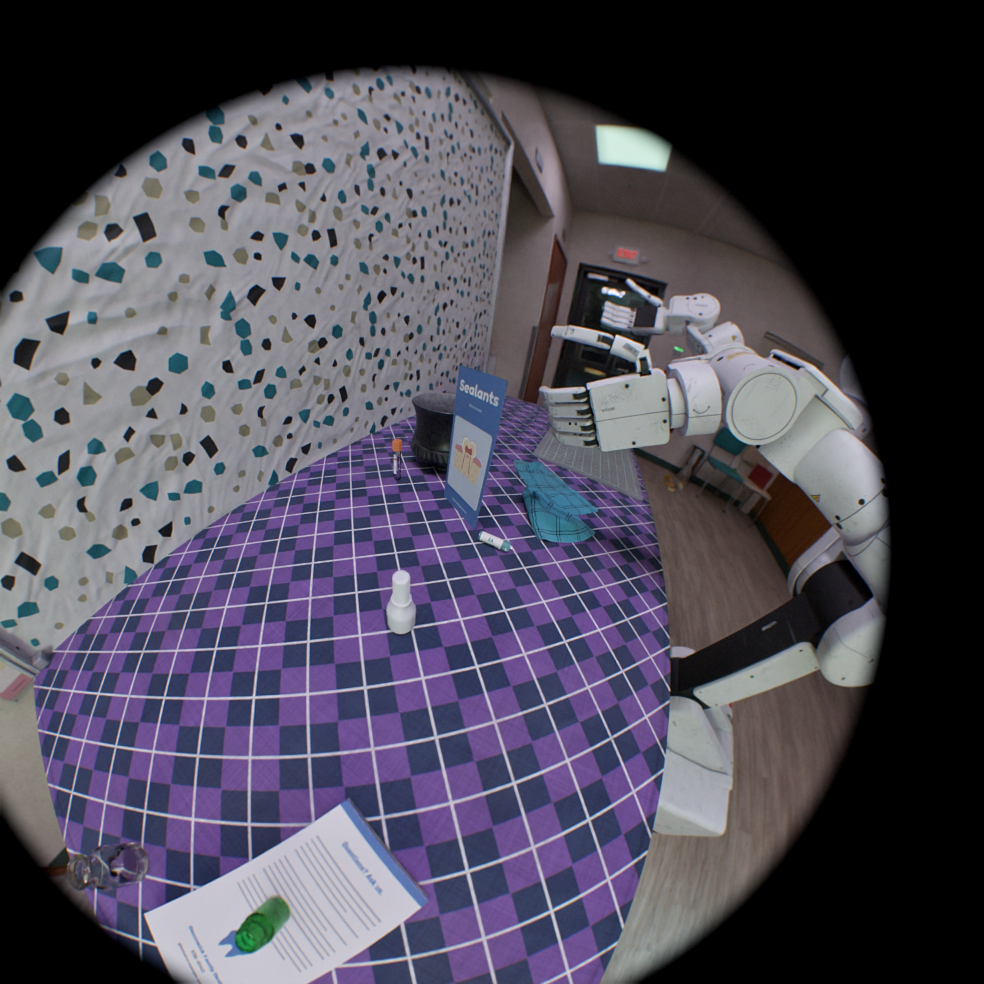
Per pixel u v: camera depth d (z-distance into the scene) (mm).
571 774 174
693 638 1049
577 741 194
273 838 137
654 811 135
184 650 242
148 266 146
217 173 122
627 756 176
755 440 132
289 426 448
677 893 318
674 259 1286
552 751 190
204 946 60
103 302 132
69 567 210
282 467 479
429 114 195
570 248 1843
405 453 574
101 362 165
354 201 269
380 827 152
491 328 891
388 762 189
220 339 271
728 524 1914
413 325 573
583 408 242
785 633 224
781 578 1350
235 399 338
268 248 238
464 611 297
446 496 449
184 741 177
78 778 120
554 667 248
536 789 169
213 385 299
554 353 2813
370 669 248
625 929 293
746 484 1778
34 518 158
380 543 371
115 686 196
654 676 229
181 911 73
